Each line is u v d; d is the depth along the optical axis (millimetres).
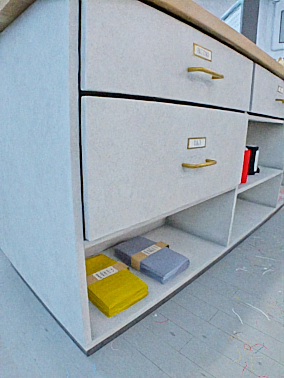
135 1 416
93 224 477
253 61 863
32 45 460
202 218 1126
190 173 679
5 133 671
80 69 415
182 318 818
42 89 459
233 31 641
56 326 761
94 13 368
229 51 688
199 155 691
